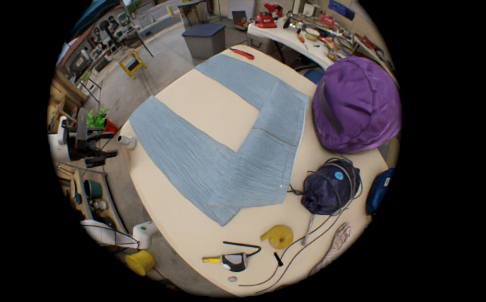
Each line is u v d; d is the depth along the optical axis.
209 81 0.398
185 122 0.328
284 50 1.634
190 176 0.257
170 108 0.361
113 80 1.922
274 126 0.273
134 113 0.373
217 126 0.315
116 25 0.917
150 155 0.289
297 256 0.127
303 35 0.555
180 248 0.169
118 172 0.964
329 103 0.198
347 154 0.227
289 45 0.534
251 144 0.249
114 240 0.151
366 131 0.110
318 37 0.518
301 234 0.160
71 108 1.476
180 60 1.753
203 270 0.134
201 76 0.416
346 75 0.147
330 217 0.160
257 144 0.250
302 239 0.152
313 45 0.484
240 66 0.418
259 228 0.188
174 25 2.993
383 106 0.075
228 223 0.201
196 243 0.178
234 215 0.199
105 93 1.746
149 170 0.272
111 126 1.126
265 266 0.129
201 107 0.349
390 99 0.062
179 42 2.144
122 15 1.061
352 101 0.134
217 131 0.308
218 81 0.391
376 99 0.084
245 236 0.182
